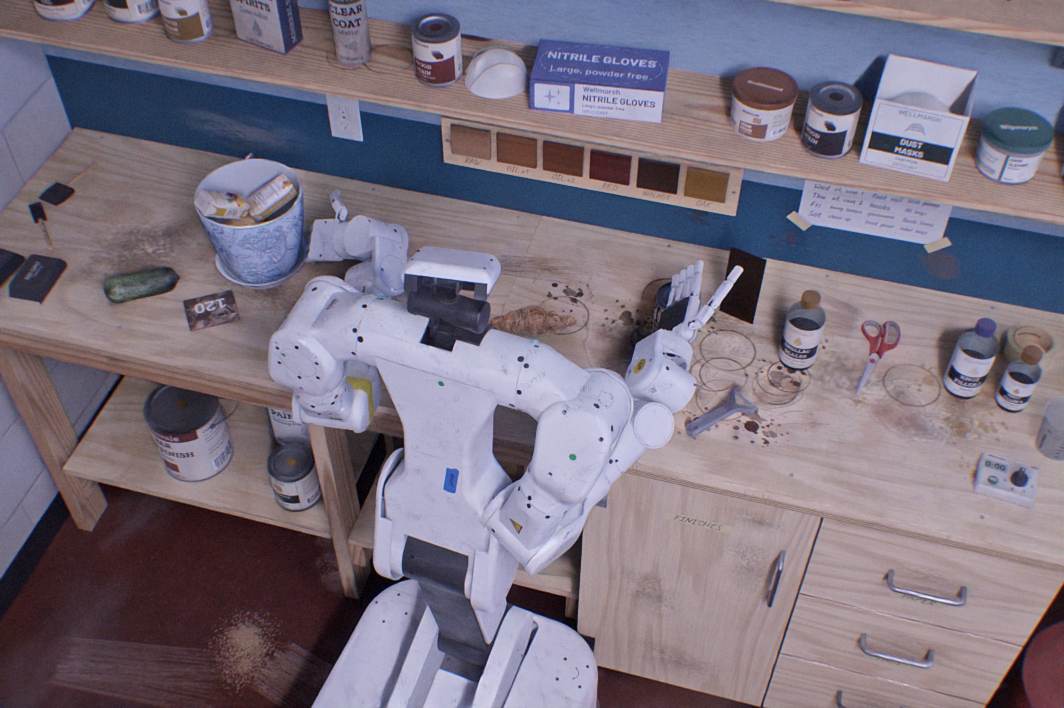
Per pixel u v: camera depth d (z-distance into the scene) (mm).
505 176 2547
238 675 2850
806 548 2229
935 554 2139
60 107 2742
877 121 1988
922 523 2082
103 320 2385
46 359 2898
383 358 1748
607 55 2147
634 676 2854
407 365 1739
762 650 2535
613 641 2678
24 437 2877
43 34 2293
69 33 2296
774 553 2268
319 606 2972
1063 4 1798
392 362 1745
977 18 1773
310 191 2644
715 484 2146
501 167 2513
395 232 2267
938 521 2085
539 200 2570
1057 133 2114
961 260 2385
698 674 2683
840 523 2147
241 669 2860
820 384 2288
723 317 2401
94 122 2764
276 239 2327
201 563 3051
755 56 2175
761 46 2157
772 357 2332
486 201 2614
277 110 2584
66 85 2701
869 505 2106
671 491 2213
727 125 2123
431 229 2566
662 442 2006
